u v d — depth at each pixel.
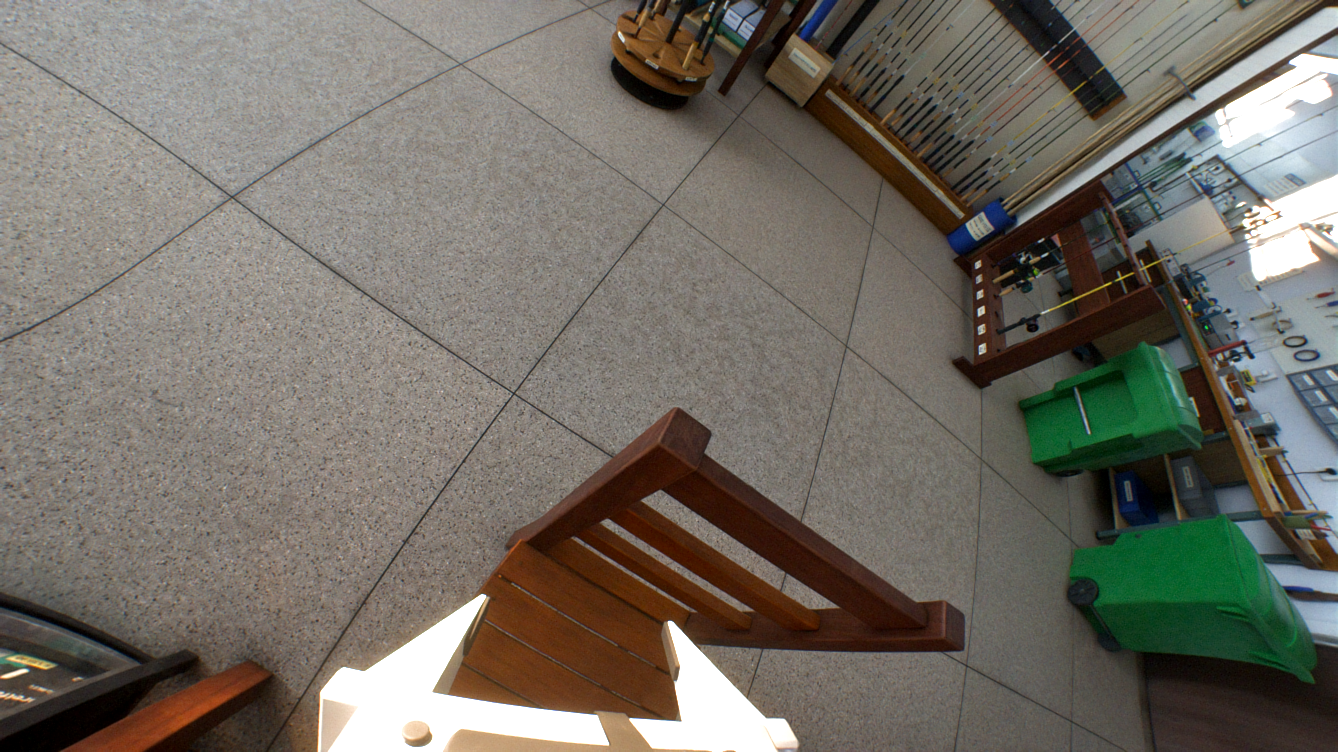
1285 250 2.528
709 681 0.143
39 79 0.865
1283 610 1.380
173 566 0.696
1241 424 2.038
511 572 0.616
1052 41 1.852
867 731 1.233
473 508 1.016
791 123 2.470
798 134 2.451
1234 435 1.926
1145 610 1.674
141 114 0.938
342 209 1.127
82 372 0.721
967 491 1.900
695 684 0.139
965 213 2.695
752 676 1.153
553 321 1.299
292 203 1.065
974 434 2.100
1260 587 1.359
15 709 0.416
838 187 2.408
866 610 0.368
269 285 0.972
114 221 0.834
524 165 1.472
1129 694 2.009
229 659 0.687
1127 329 3.154
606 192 1.592
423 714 0.081
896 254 2.414
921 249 2.599
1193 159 3.525
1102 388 2.057
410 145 1.300
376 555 0.887
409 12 1.515
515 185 1.423
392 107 1.320
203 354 0.851
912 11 2.078
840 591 0.359
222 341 0.880
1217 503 2.234
